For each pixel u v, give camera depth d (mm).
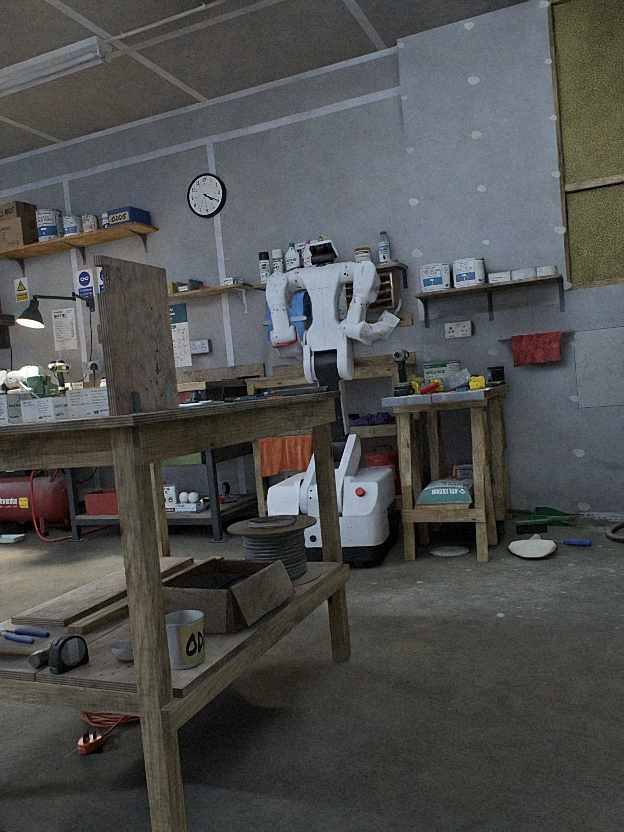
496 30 3676
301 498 3082
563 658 1932
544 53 3594
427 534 3369
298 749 1575
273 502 3141
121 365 1206
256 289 4274
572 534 3318
